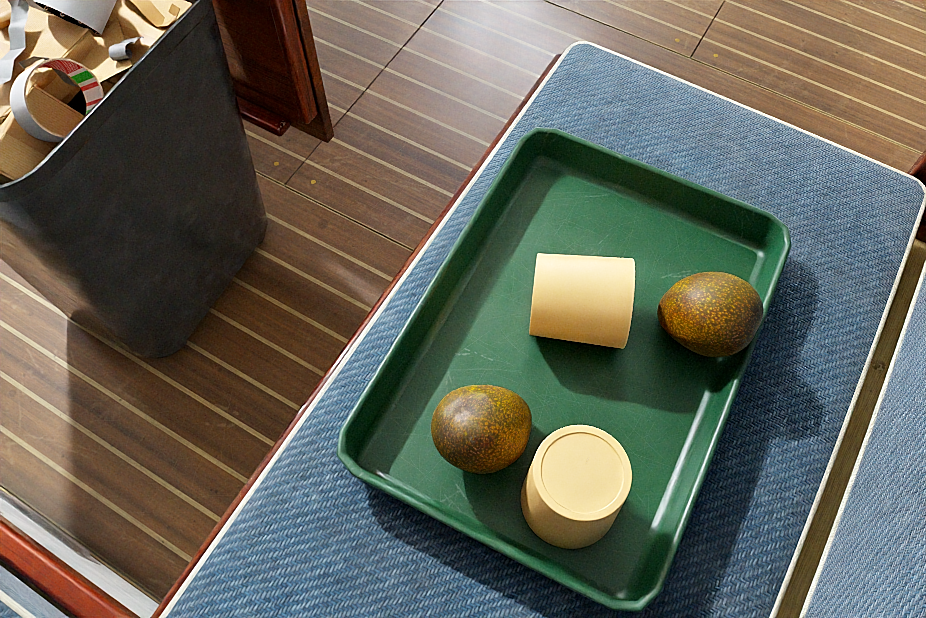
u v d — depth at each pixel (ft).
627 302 2.137
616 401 2.264
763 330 2.376
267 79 3.866
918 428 1.873
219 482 3.696
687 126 2.755
